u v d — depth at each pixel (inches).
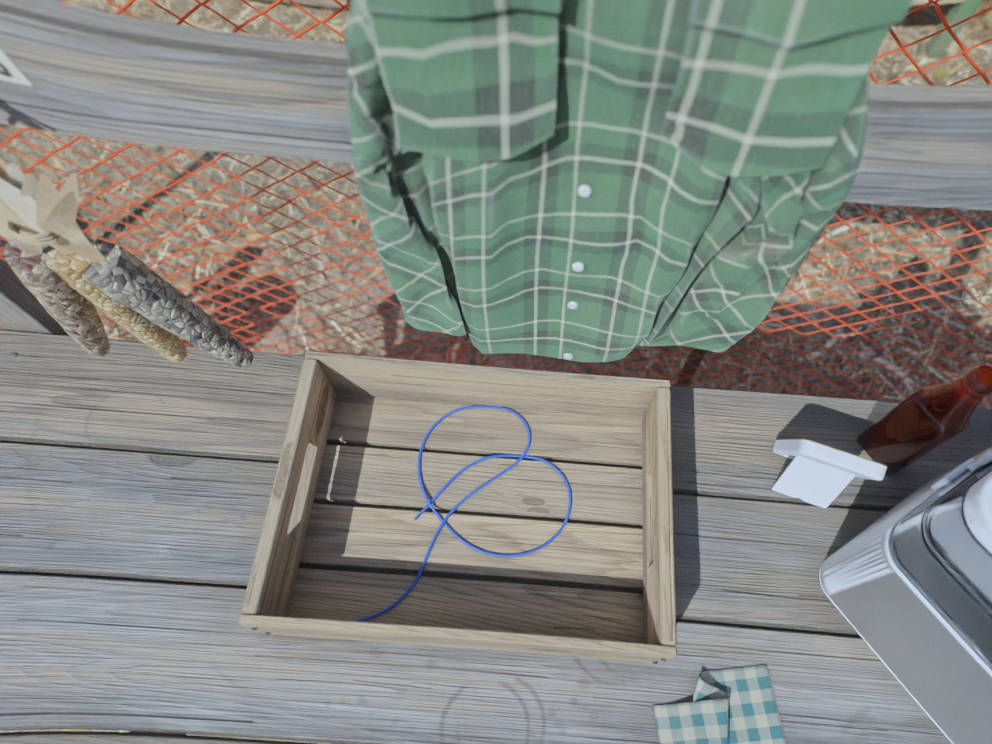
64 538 29.28
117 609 28.13
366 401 31.85
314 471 29.50
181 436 31.36
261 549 25.35
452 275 22.46
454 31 14.25
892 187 19.81
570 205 19.31
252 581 24.86
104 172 79.94
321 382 29.50
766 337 73.45
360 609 27.90
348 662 27.51
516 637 24.34
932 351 73.45
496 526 29.51
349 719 26.66
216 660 27.42
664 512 26.41
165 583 28.67
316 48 17.48
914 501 27.12
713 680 27.60
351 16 14.20
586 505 30.04
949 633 23.29
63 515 29.68
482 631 24.40
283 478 26.52
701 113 15.48
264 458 31.13
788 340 73.53
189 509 29.95
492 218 18.94
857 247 79.02
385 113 16.41
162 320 25.40
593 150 17.87
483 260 20.65
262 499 30.23
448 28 14.15
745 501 30.89
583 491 30.31
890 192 19.98
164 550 29.18
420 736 26.48
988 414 33.12
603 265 21.49
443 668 27.51
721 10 12.99
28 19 17.44
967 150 18.52
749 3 12.86
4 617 27.93
